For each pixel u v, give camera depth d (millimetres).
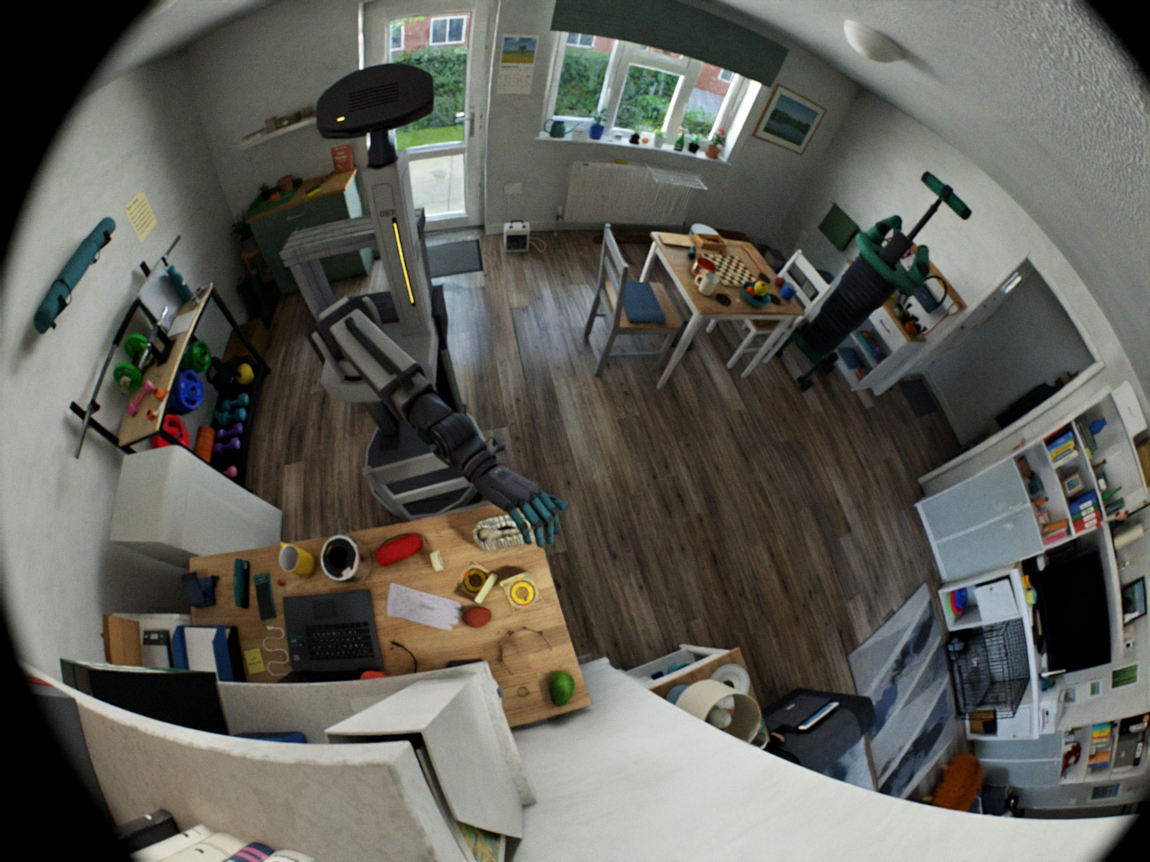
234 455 1323
